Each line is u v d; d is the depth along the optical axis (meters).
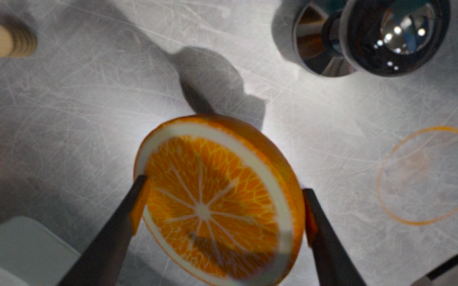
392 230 0.262
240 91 0.219
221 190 0.107
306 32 0.195
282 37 0.209
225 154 0.100
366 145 0.237
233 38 0.208
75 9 0.197
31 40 0.198
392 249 0.268
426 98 0.227
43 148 0.224
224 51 0.210
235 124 0.101
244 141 0.095
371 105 0.227
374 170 0.243
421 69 0.221
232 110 0.223
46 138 0.222
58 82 0.211
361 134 0.234
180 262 0.134
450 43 0.216
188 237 0.125
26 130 0.220
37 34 0.201
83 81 0.211
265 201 0.098
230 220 0.109
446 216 0.260
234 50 0.210
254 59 0.213
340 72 0.205
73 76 0.210
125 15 0.200
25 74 0.208
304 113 0.226
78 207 0.240
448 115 0.232
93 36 0.203
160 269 0.262
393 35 0.127
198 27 0.204
